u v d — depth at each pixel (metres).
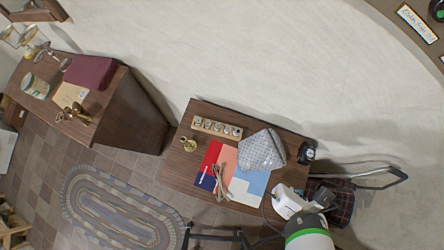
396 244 0.386
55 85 0.482
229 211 1.185
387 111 0.231
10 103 1.227
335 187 0.753
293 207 0.317
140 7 0.255
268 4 0.179
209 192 0.488
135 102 0.652
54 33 0.426
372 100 0.235
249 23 0.224
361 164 0.592
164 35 0.322
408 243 0.323
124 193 1.209
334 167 0.833
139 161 1.288
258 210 0.470
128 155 1.300
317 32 0.183
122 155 1.298
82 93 0.468
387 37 0.121
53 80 0.489
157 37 0.335
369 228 0.609
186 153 0.520
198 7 0.226
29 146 1.299
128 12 0.274
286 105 0.419
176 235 1.126
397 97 0.186
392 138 0.295
